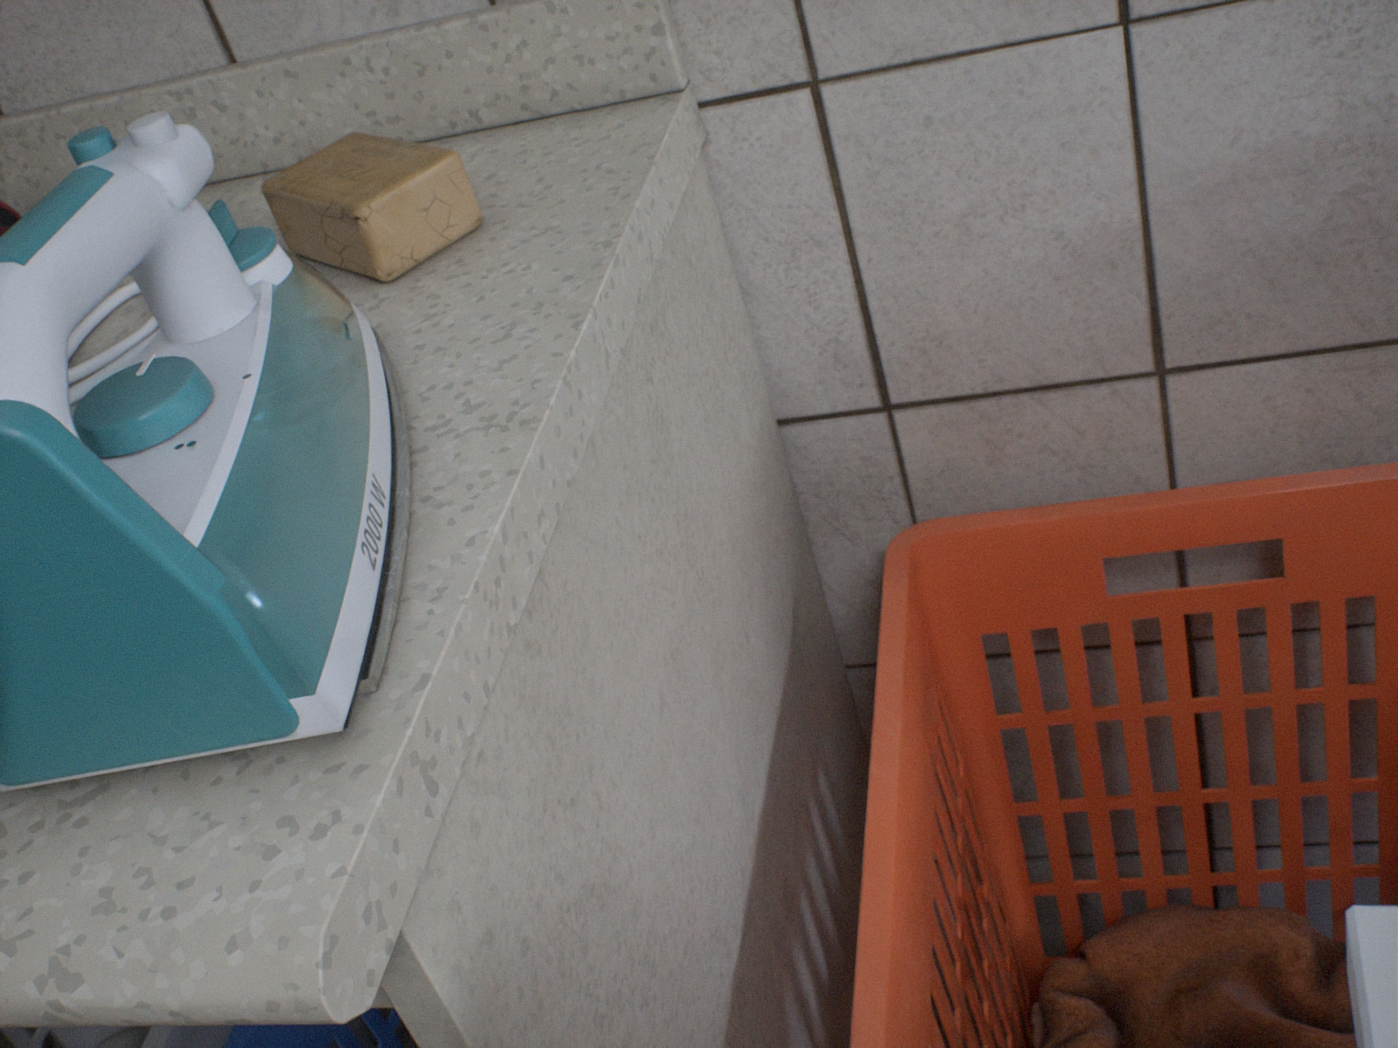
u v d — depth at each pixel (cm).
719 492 77.9
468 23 78.0
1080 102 77.1
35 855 43.0
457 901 45.6
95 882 41.4
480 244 69.5
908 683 81.4
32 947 40.2
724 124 81.1
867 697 105.7
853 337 87.9
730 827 73.5
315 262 73.1
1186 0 73.2
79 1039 130.9
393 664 45.8
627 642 62.3
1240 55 74.4
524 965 49.6
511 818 49.8
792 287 86.6
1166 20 73.9
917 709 82.8
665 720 65.9
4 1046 129.3
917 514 95.1
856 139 80.4
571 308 61.8
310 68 81.1
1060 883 104.9
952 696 95.2
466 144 80.8
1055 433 89.7
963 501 93.9
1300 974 97.3
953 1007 126.1
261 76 81.8
